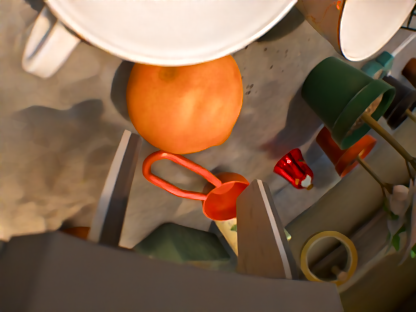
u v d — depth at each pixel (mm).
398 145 229
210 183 282
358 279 448
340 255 444
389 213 366
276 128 317
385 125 516
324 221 517
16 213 168
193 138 125
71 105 140
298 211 512
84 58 125
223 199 325
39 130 137
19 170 146
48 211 190
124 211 75
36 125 134
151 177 227
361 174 527
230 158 305
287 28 197
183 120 118
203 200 277
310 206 508
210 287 57
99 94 147
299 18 195
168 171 251
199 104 117
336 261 443
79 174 183
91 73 134
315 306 69
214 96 117
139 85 118
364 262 424
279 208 527
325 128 410
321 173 526
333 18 104
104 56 131
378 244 428
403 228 360
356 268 425
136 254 54
